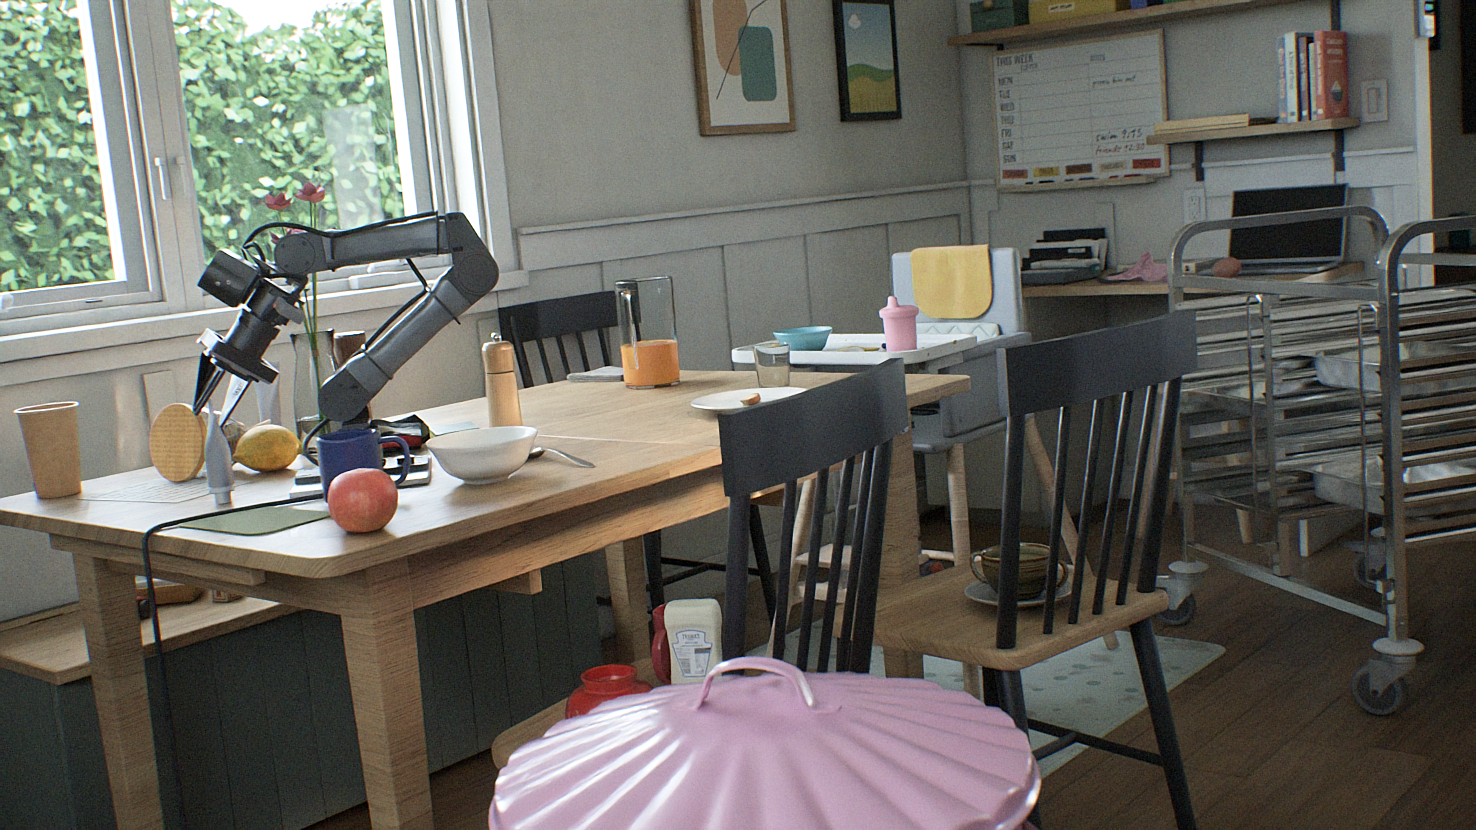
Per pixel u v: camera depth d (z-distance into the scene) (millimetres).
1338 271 4293
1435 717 2971
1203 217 4737
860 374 1874
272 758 2784
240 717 2733
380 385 2210
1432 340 3325
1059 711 3175
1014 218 5167
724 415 1648
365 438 2039
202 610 2756
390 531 1869
